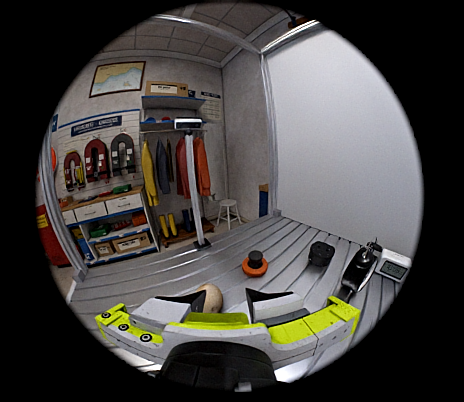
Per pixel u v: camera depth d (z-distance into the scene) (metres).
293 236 0.477
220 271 0.337
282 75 0.431
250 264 0.322
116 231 1.155
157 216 1.796
